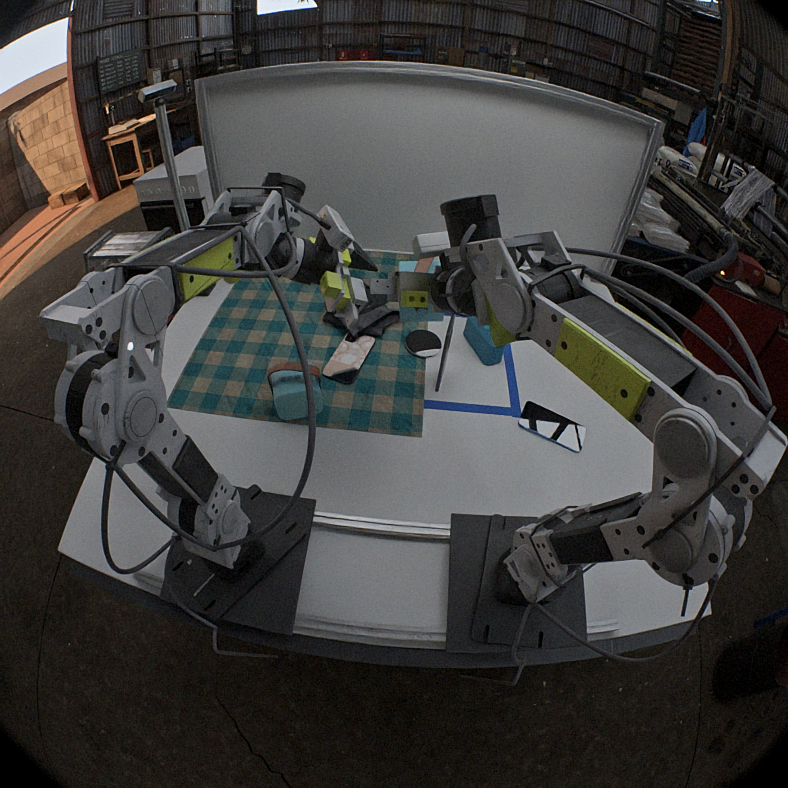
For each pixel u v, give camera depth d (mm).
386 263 1112
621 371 229
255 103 810
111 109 3033
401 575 559
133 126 3337
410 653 479
